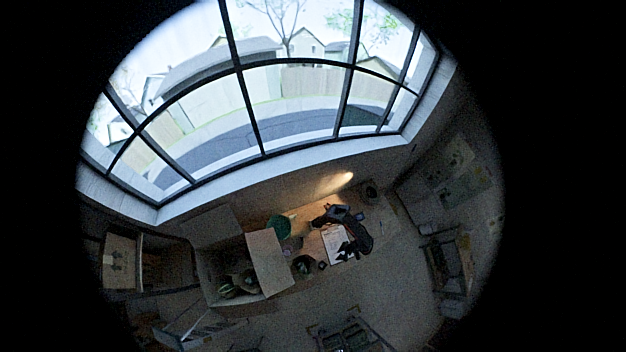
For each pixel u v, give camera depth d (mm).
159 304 834
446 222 887
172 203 465
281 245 813
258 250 525
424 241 1279
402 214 1625
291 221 897
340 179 771
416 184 1259
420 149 878
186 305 1008
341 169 646
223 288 437
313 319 1030
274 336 900
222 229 513
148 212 369
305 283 669
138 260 236
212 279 509
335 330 795
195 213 487
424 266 1052
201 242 500
